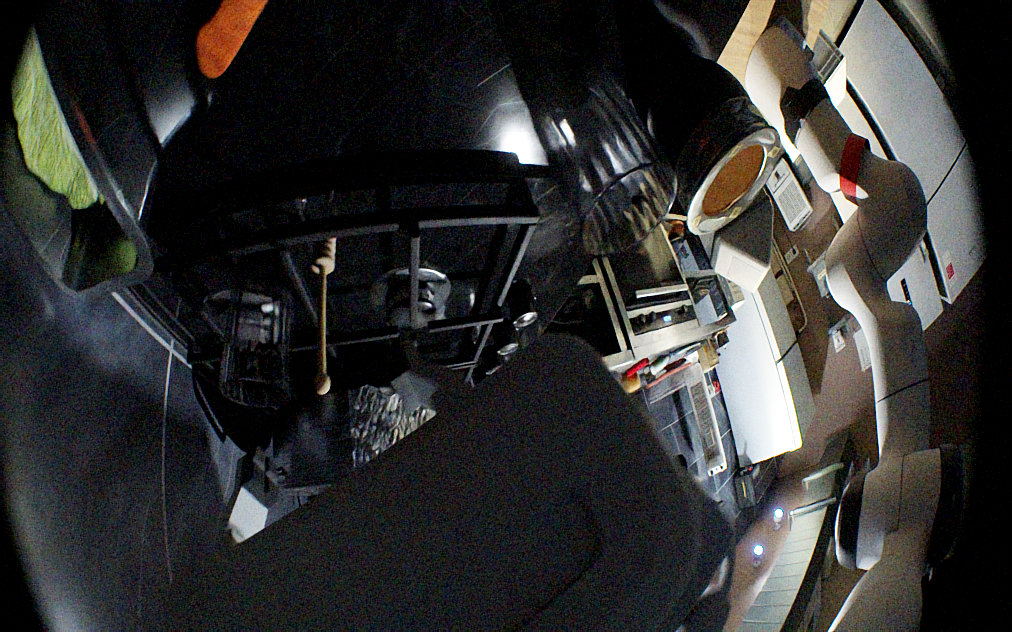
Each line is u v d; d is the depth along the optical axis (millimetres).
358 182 199
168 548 154
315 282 268
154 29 52
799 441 1220
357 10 115
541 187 253
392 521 65
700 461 1741
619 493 57
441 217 215
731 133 108
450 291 351
